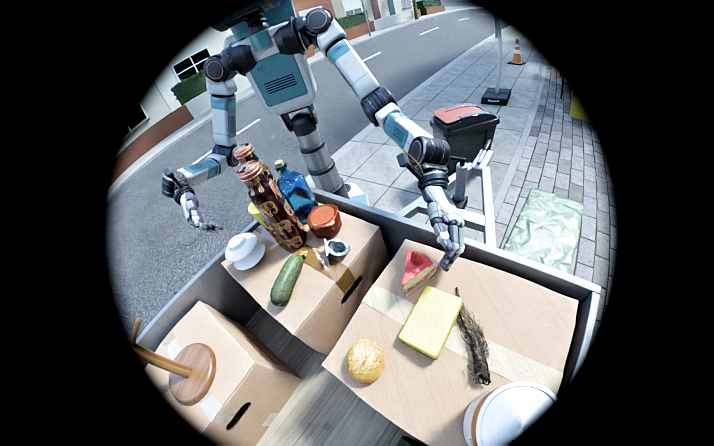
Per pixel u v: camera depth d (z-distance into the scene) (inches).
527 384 8.96
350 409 23.50
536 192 57.74
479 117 54.48
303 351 29.20
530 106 89.37
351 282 23.29
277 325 32.64
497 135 79.62
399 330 16.91
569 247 45.29
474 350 14.17
